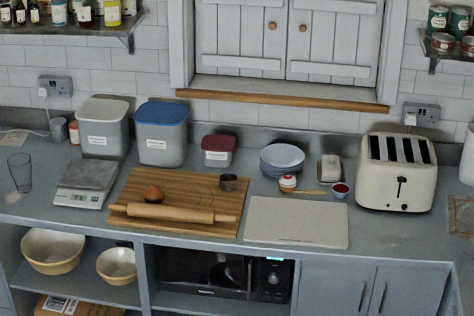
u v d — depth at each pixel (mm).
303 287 2100
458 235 2046
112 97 2528
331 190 2289
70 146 2531
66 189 2200
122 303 2305
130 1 2191
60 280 2398
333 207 2177
